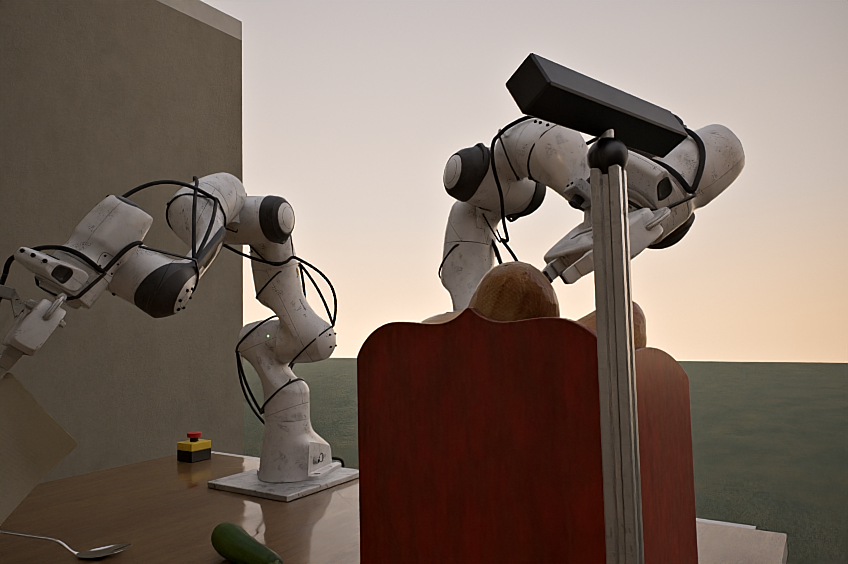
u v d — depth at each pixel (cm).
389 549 66.9
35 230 272.2
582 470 53.6
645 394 57.5
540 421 56.2
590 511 53.0
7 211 263.2
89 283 91.8
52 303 85.0
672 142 46.9
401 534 65.9
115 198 96.3
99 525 121.4
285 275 147.2
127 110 311.9
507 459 58.2
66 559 103.4
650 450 57.6
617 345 40.7
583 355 53.9
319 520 121.3
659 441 59.7
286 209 136.6
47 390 272.6
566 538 54.3
